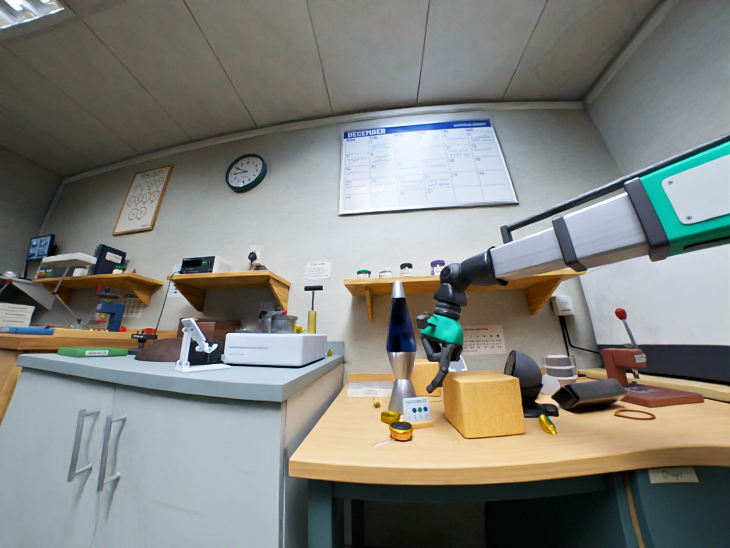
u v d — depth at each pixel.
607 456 0.261
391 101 1.326
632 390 0.457
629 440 0.283
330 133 1.365
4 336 0.469
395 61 1.099
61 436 0.378
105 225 1.420
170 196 1.396
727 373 0.394
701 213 0.168
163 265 1.229
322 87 1.232
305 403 0.458
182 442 0.351
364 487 0.335
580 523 0.319
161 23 0.850
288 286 1.075
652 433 0.289
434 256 1.038
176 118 1.345
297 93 1.260
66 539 0.316
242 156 1.357
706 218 0.166
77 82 1.023
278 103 1.315
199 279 0.926
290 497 0.346
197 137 1.512
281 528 0.305
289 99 1.294
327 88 1.239
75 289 1.285
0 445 0.388
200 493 0.322
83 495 0.336
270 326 0.660
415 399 0.455
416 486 0.326
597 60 0.995
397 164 1.210
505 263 0.363
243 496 0.315
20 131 1.248
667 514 0.236
